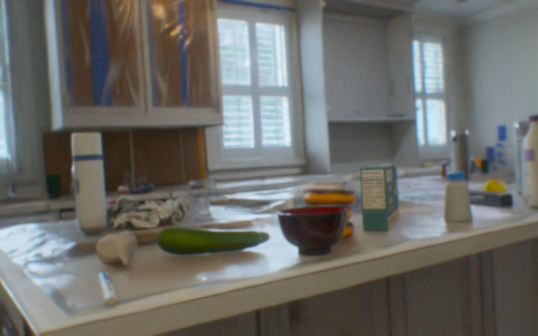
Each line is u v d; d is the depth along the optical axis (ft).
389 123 16.024
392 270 2.626
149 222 3.901
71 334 1.730
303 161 13.885
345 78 14.987
